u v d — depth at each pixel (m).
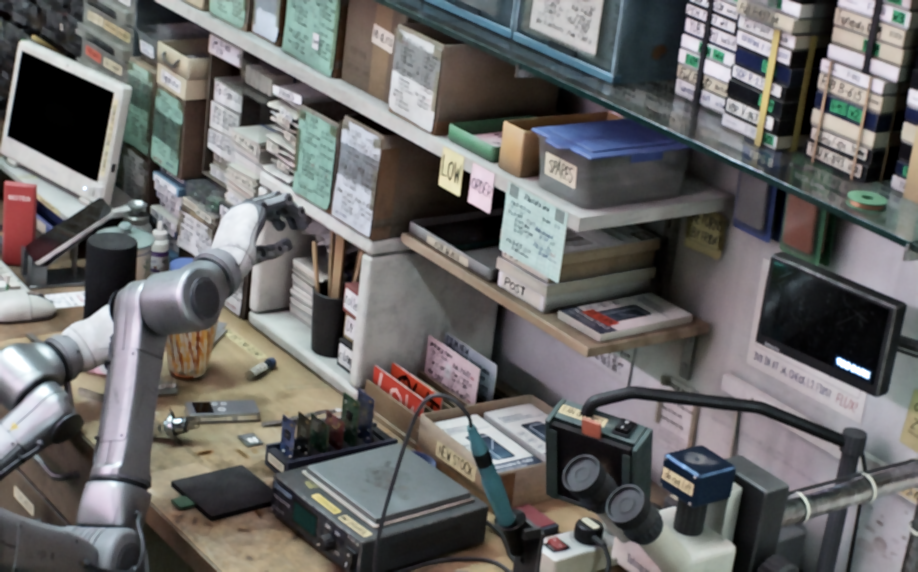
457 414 2.549
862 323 2.000
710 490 1.766
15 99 3.178
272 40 2.737
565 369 2.672
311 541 2.265
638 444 2.095
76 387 2.603
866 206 1.807
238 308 2.893
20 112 3.169
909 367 2.148
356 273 2.702
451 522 2.268
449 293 2.683
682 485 1.768
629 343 2.315
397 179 2.552
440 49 2.371
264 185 2.784
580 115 2.369
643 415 2.545
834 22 1.901
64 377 2.464
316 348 2.742
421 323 2.672
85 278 2.704
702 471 1.757
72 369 2.473
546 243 2.235
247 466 2.446
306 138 2.666
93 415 2.529
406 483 2.304
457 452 2.452
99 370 2.644
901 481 1.928
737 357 2.381
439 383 2.649
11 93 3.187
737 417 2.385
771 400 2.325
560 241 2.213
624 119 2.331
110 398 2.229
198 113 2.980
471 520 2.291
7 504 2.768
